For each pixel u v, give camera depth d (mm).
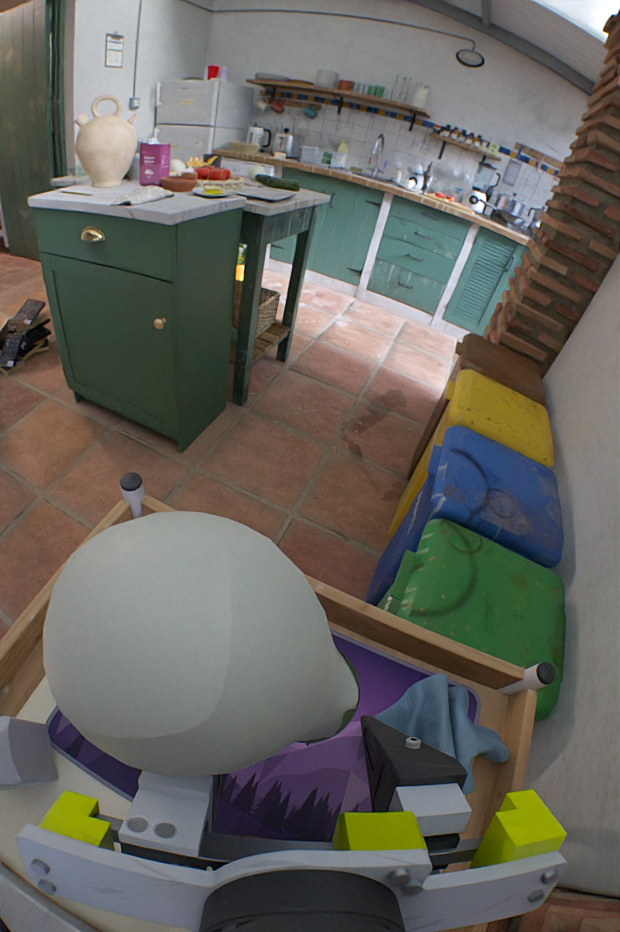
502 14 1197
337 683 130
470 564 630
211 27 1938
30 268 2453
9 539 1104
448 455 817
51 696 248
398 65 1857
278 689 76
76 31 1223
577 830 345
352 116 2253
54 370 1684
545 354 1284
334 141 2445
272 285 2705
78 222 898
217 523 94
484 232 2110
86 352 1291
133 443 1476
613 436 738
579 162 882
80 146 833
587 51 1079
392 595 599
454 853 89
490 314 2473
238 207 1020
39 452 1356
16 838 65
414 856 70
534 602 600
